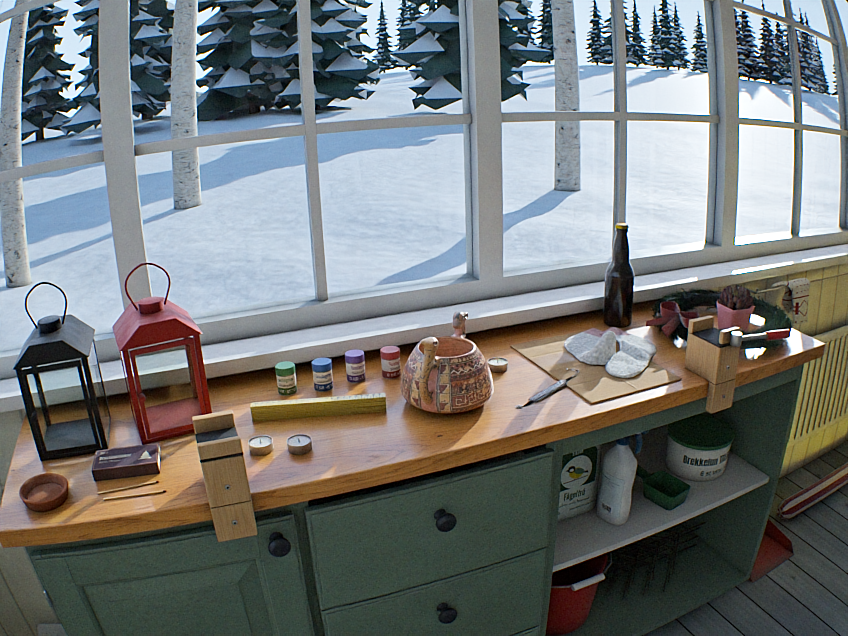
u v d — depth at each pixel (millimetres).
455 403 1110
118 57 1110
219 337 1353
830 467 2204
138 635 958
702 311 1569
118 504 898
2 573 1270
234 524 915
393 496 1045
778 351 1314
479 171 1447
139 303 1057
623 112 1557
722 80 1627
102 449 1037
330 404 1146
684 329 1356
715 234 1790
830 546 1767
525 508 1151
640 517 1413
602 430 1188
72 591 892
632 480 1358
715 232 1789
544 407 1150
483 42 1359
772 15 1647
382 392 1233
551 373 1271
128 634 951
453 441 1057
